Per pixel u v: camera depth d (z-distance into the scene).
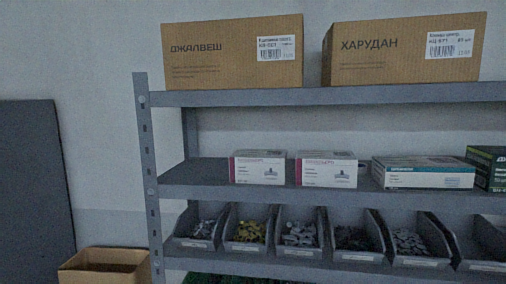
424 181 0.566
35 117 0.912
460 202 0.544
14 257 0.851
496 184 0.546
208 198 0.633
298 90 0.556
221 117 0.899
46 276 0.957
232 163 0.633
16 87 1.007
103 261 1.017
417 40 0.530
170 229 1.007
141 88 0.609
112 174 1.006
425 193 0.557
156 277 0.692
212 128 0.911
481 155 0.572
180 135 0.934
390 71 0.546
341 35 0.547
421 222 0.710
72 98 0.977
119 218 1.035
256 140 0.893
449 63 0.529
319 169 0.598
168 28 0.604
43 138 0.940
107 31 0.912
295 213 0.791
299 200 0.597
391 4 0.762
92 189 1.031
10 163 0.836
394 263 0.615
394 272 0.604
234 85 0.599
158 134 0.947
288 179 0.658
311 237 0.711
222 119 0.900
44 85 0.986
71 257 1.058
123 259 1.005
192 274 0.804
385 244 0.664
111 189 1.018
